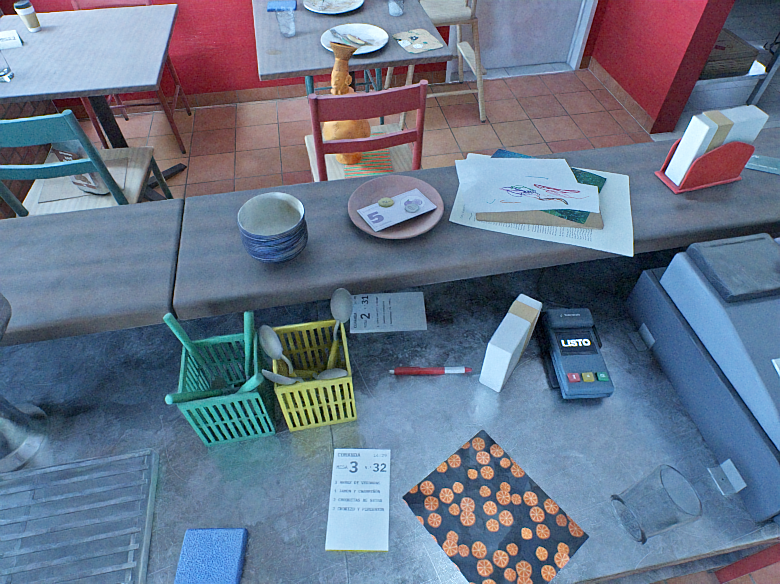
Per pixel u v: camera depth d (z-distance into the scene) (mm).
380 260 784
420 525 702
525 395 832
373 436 786
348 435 788
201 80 3012
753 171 927
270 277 762
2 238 819
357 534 686
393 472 750
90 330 732
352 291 777
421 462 759
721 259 753
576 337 857
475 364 871
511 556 675
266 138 2906
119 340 906
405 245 805
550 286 985
